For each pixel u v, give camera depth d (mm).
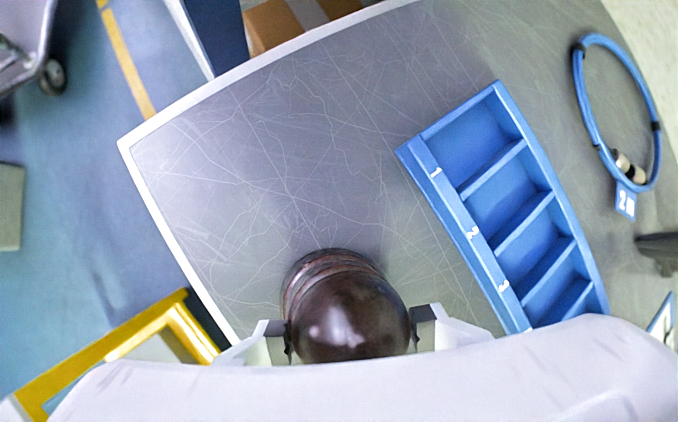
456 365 80
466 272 211
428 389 73
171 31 1115
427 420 62
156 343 799
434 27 223
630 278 243
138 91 1079
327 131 204
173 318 906
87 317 985
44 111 1004
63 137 1016
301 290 147
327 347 113
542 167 202
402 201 208
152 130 189
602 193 241
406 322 125
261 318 189
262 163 196
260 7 450
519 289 204
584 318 84
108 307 1005
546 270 198
